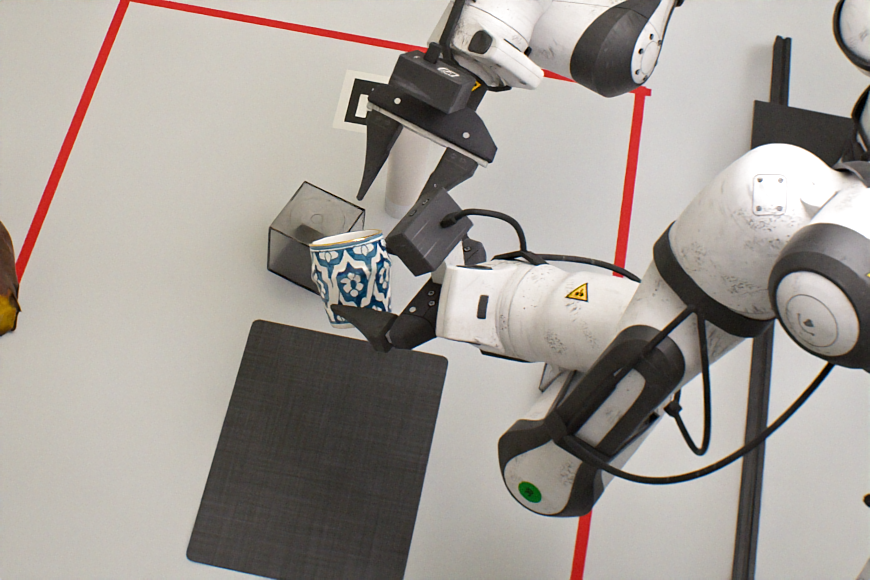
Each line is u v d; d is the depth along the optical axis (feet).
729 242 4.394
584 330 4.997
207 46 7.305
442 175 5.736
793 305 4.047
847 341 3.993
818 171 4.370
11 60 7.209
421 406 6.244
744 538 5.880
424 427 6.189
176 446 6.103
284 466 6.065
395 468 6.079
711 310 4.523
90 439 6.104
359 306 5.649
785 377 6.384
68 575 5.767
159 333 6.400
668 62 7.362
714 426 6.240
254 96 7.143
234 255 6.637
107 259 6.599
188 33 7.347
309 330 6.430
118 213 6.738
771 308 4.517
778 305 4.116
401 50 7.336
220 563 5.817
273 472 6.048
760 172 4.351
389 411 6.225
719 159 7.037
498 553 5.889
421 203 5.357
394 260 6.654
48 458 6.047
